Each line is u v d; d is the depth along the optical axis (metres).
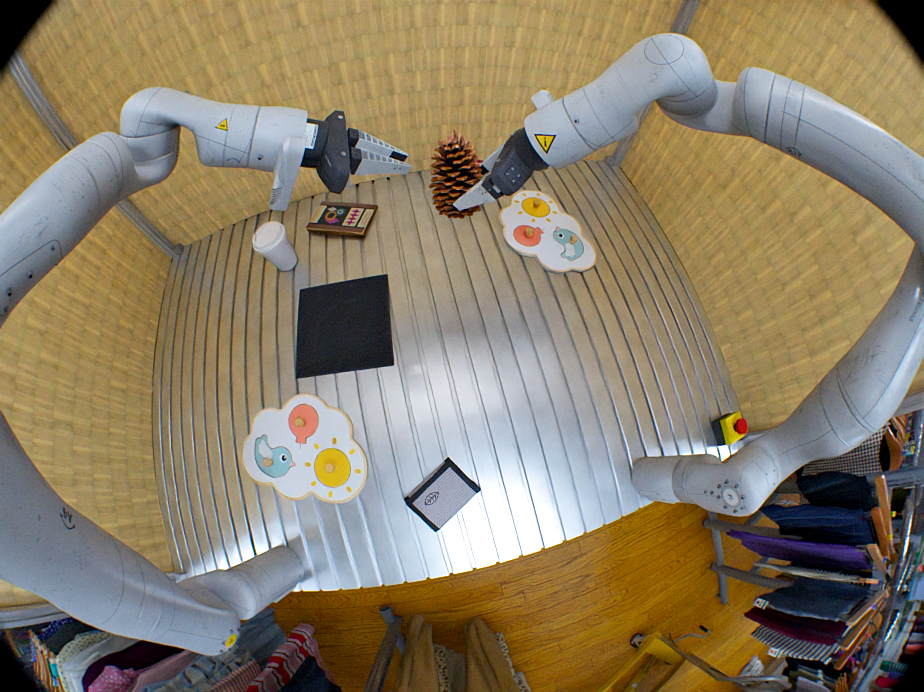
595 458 0.588
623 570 1.155
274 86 0.423
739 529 0.942
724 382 0.653
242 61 0.328
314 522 0.522
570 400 0.637
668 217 0.759
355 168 0.291
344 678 0.904
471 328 0.664
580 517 0.560
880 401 0.096
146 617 0.091
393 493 0.553
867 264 0.210
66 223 0.068
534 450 0.590
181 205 0.582
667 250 0.775
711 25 0.275
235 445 0.563
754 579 0.788
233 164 0.213
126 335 0.494
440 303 0.679
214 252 0.711
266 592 0.341
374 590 1.100
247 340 0.632
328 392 0.607
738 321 0.603
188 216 0.629
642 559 1.171
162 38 0.163
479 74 0.543
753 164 0.409
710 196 0.577
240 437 0.562
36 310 0.190
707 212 0.607
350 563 0.501
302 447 0.558
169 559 0.433
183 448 0.544
